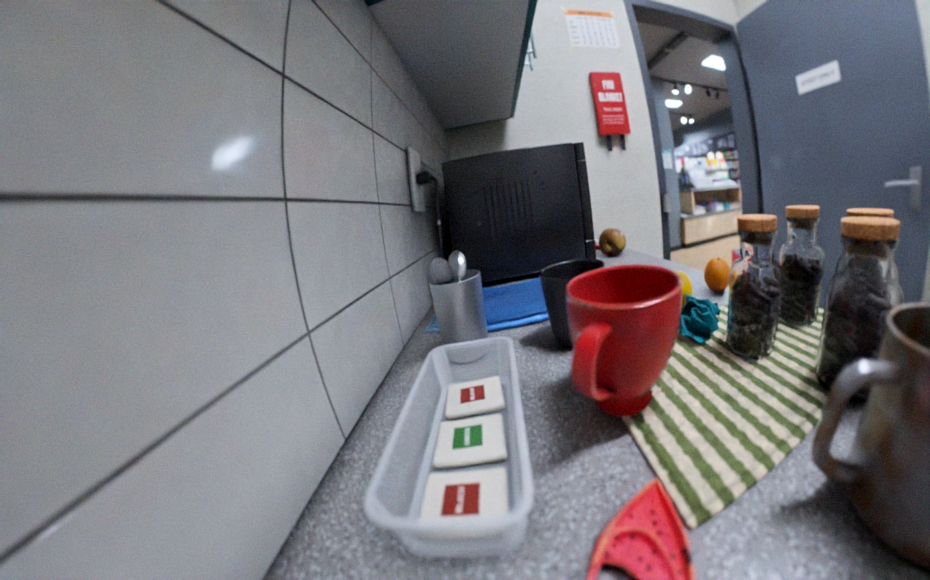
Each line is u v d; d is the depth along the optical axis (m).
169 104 0.053
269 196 0.139
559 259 0.673
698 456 0.123
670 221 4.397
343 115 0.254
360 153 0.301
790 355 0.157
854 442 0.053
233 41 0.087
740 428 0.125
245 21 0.093
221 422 0.073
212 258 0.086
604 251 0.752
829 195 0.737
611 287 0.244
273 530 0.079
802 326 0.181
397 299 0.388
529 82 1.123
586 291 0.239
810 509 0.056
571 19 1.091
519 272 0.669
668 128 4.193
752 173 1.302
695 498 0.098
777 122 1.006
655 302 0.147
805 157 0.856
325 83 0.211
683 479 0.113
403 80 0.495
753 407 0.134
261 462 0.090
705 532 0.080
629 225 1.236
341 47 0.236
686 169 4.390
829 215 0.751
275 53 0.130
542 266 0.672
